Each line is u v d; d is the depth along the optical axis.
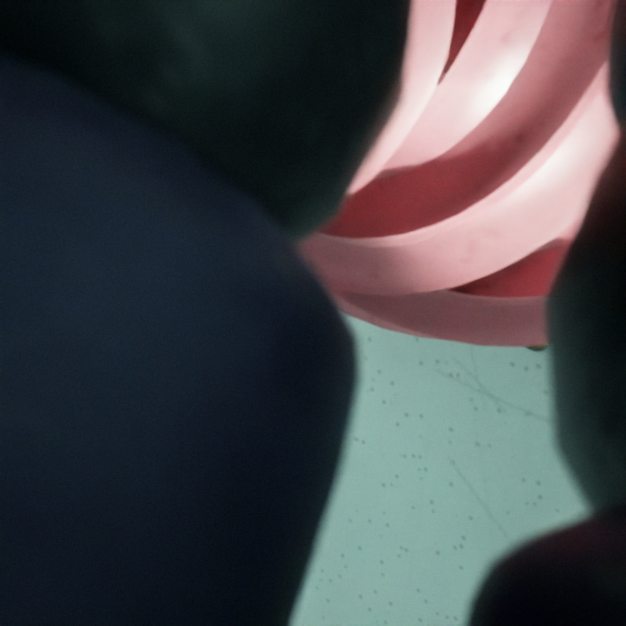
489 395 0.130
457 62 0.057
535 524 0.130
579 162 0.062
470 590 0.139
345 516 0.148
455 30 0.058
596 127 0.061
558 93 0.057
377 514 0.145
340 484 0.147
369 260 0.071
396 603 0.146
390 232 0.064
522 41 0.057
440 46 0.054
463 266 0.067
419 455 0.138
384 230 0.065
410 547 0.143
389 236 0.064
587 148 0.061
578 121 0.060
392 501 0.143
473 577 0.138
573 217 0.063
